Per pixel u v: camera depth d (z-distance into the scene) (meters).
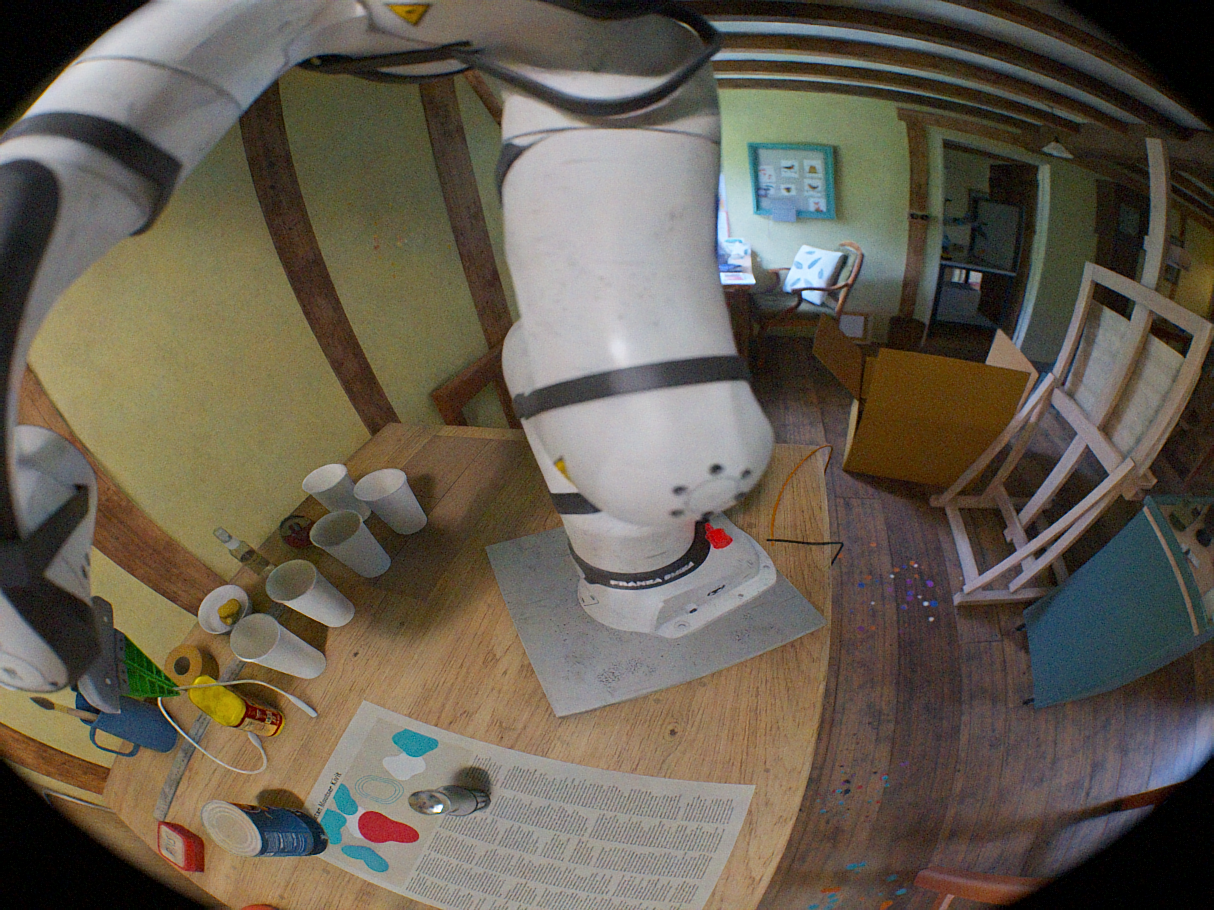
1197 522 0.415
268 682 0.390
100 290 0.304
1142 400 0.597
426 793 0.218
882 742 0.766
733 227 2.599
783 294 2.706
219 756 0.260
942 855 0.296
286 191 0.537
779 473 0.677
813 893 0.313
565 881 0.173
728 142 2.120
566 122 0.141
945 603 1.136
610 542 0.343
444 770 0.306
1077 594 0.706
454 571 0.567
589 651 0.434
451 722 0.365
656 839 0.223
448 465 0.782
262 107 0.377
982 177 2.888
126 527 0.382
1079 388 0.894
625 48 0.109
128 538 0.382
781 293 2.730
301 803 0.229
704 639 0.433
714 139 0.161
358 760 0.305
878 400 1.487
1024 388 1.165
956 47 0.458
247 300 0.559
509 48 0.111
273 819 0.163
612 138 0.145
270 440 0.657
